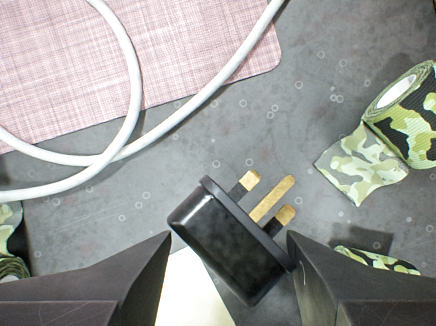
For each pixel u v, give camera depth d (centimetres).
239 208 11.0
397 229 24.9
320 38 23.5
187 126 24.0
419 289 7.7
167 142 24.1
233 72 23.5
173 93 23.6
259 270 10.9
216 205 11.1
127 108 23.7
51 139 24.0
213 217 11.1
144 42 23.3
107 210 24.5
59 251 24.7
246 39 22.7
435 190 24.6
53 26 23.1
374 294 7.5
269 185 24.5
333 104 24.0
